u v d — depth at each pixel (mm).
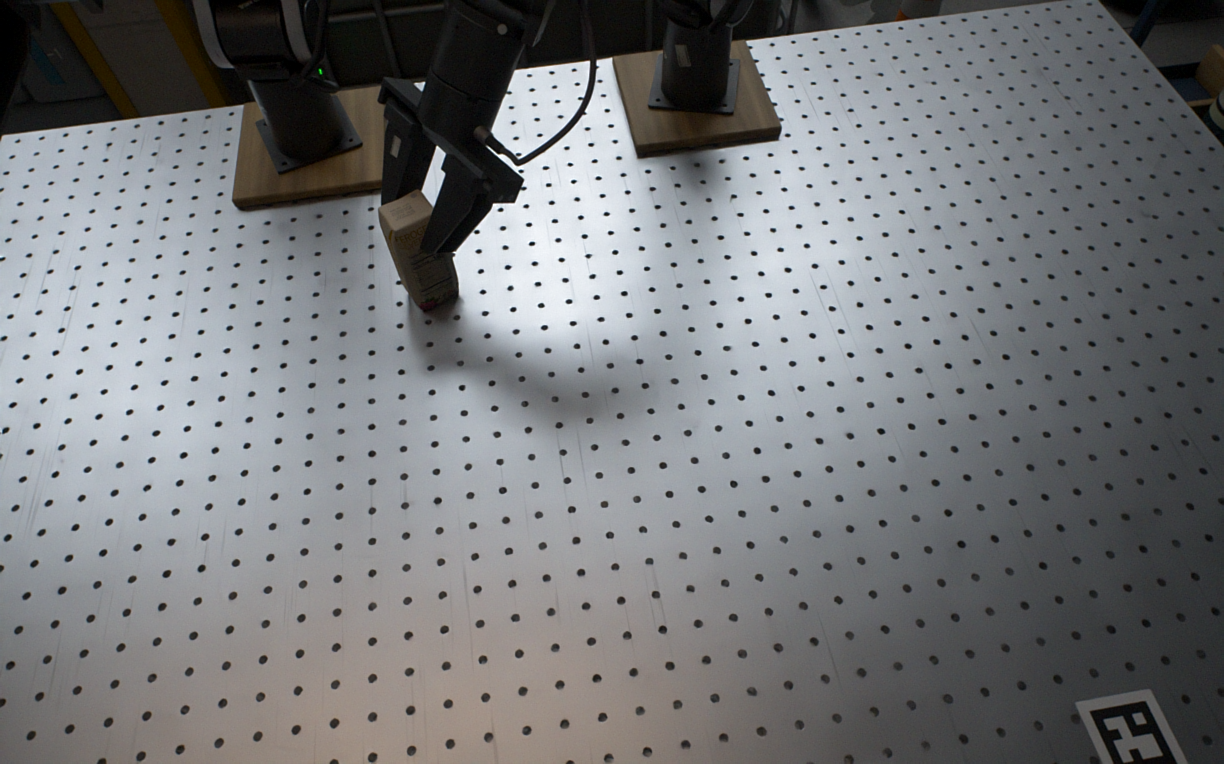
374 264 747
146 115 1640
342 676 547
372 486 623
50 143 857
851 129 822
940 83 856
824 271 722
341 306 721
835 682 532
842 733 515
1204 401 636
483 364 681
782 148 811
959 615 553
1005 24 907
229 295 733
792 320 694
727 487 612
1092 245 727
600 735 520
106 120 1718
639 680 538
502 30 545
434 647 555
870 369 664
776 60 887
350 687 543
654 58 879
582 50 1834
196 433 655
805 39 906
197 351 700
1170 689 522
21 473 641
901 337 680
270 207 792
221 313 722
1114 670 530
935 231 743
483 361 683
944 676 532
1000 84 852
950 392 649
